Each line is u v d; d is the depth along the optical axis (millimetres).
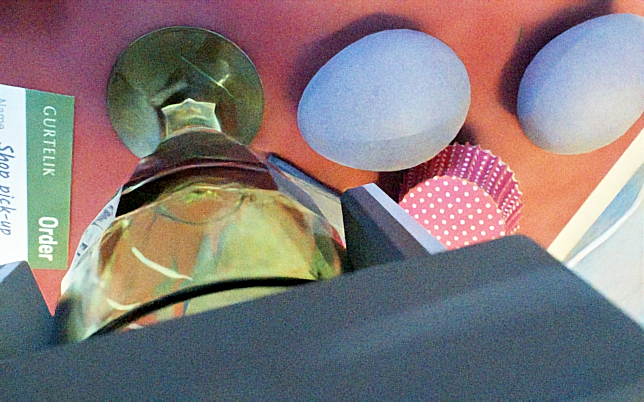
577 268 404
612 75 216
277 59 215
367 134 189
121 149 217
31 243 229
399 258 77
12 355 92
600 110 219
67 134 205
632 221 371
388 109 184
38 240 230
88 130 207
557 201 343
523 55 258
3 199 212
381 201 102
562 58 226
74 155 211
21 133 199
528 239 54
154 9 188
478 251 52
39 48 183
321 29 214
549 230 361
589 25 230
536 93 233
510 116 281
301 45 215
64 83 193
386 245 83
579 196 348
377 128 187
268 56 213
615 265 377
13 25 176
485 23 239
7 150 201
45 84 191
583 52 221
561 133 231
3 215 217
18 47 180
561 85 223
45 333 106
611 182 351
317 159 255
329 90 191
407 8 221
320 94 194
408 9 221
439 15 228
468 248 53
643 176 369
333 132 193
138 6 185
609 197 361
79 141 209
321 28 214
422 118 186
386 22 222
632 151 337
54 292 251
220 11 196
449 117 192
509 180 243
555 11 248
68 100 197
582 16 255
